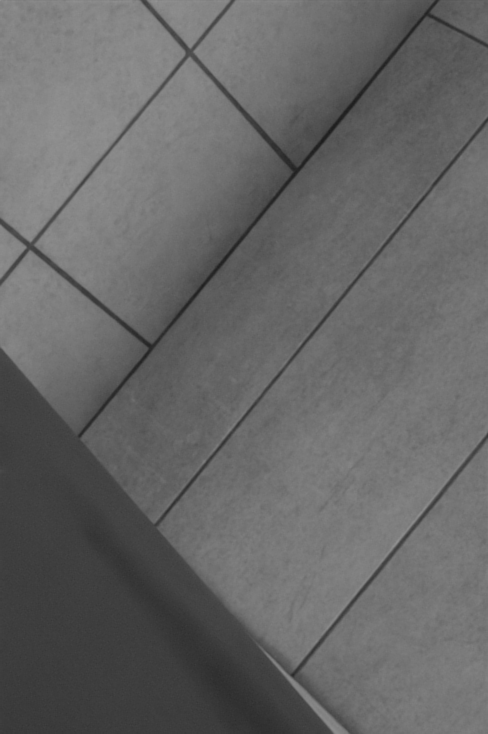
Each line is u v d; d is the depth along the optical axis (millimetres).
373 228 1494
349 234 1505
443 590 1309
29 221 1408
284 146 1546
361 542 1363
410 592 1322
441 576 1315
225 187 1525
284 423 1451
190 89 1446
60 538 65
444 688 1273
